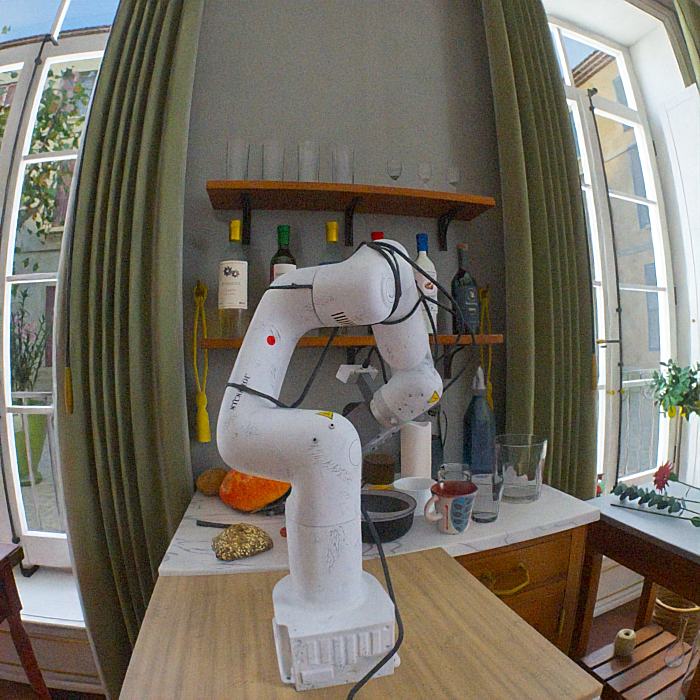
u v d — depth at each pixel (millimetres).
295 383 1179
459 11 1348
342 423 409
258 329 503
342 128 1226
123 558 904
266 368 495
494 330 1332
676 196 1913
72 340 895
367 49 1252
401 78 1278
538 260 1228
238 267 1023
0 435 1169
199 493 1002
